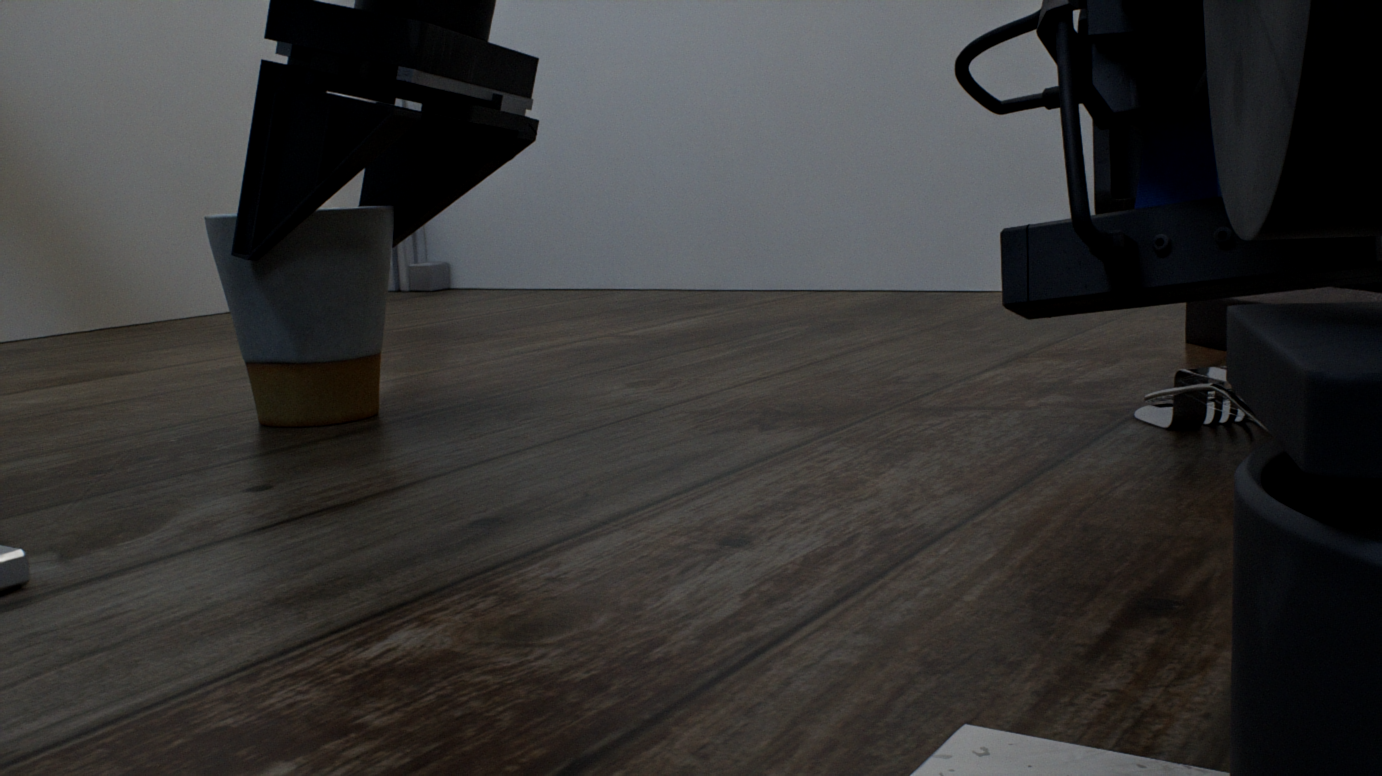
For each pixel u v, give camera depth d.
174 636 0.315
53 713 0.271
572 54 1.223
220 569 0.370
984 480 0.430
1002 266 0.497
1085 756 0.205
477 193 1.309
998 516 0.386
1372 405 0.077
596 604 0.323
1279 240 0.445
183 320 1.143
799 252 1.131
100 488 0.483
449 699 0.268
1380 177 0.091
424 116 0.619
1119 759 0.203
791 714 0.252
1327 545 0.081
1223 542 0.349
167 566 0.376
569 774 0.231
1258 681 0.091
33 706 0.275
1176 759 0.226
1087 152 0.991
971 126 1.034
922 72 1.049
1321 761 0.084
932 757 0.207
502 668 0.284
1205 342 0.696
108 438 0.585
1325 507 0.112
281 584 0.353
